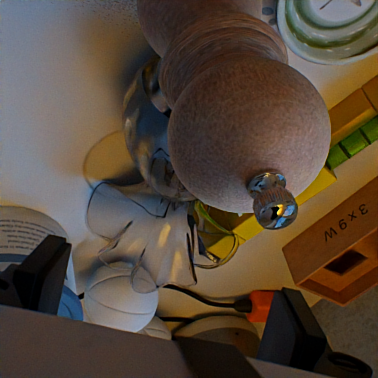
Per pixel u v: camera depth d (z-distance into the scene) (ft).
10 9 1.198
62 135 1.447
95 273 1.749
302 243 1.868
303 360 0.488
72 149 1.483
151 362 0.323
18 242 1.493
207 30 0.778
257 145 0.664
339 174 1.724
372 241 1.824
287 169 0.690
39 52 1.277
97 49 1.297
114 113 1.427
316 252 1.814
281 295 0.586
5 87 1.324
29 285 0.477
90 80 1.350
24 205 1.591
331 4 1.285
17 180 1.524
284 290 0.597
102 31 1.268
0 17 1.206
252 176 0.685
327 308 2.250
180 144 0.700
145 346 0.349
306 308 0.551
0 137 1.418
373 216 1.712
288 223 0.666
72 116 1.412
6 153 1.456
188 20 0.850
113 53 1.311
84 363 0.301
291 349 0.496
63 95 1.365
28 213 1.584
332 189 1.766
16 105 1.362
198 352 0.350
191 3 0.864
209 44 0.771
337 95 1.510
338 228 1.787
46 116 1.399
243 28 0.779
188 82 0.773
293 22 1.282
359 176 1.746
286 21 1.256
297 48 1.293
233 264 1.946
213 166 0.683
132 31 1.281
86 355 0.313
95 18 1.244
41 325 0.348
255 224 1.576
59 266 0.550
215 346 0.375
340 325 2.178
